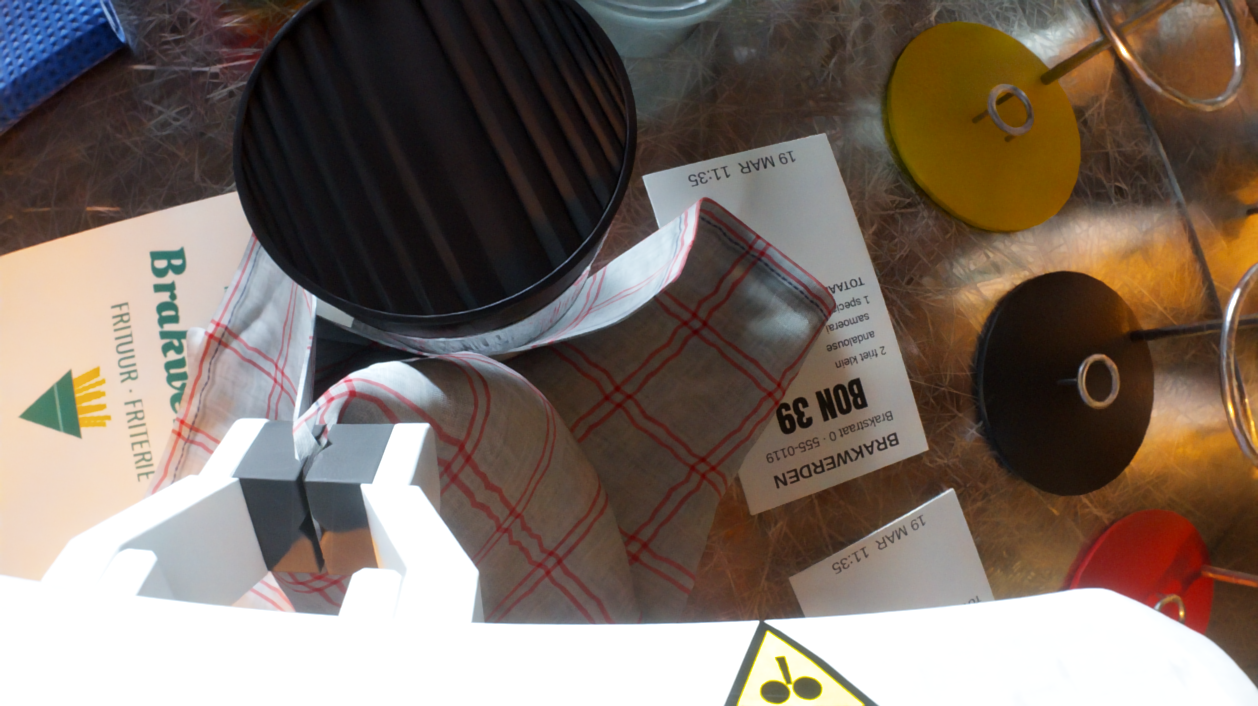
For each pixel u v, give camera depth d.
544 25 0.153
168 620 0.059
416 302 0.147
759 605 0.282
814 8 0.308
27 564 0.246
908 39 0.313
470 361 0.176
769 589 0.283
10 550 0.245
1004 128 0.291
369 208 0.147
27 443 0.251
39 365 0.254
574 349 0.267
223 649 0.057
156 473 0.255
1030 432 0.298
